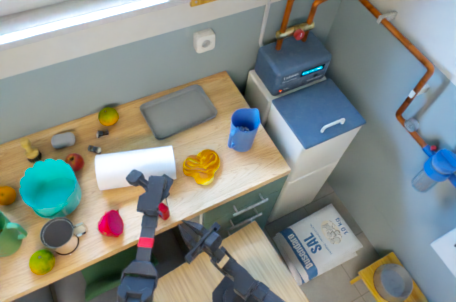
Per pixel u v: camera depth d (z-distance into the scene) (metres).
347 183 2.343
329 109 1.717
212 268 1.472
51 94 1.435
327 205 2.302
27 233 1.262
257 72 1.792
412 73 1.609
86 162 1.493
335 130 1.656
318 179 2.086
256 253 1.518
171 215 1.406
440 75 1.490
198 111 1.672
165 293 1.409
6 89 1.320
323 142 1.651
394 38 1.629
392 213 2.057
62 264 1.282
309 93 1.758
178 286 1.426
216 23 1.553
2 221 1.272
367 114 1.954
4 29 1.167
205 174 1.462
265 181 1.519
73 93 1.484
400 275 2.052
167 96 1.685
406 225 1.988
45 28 1.184
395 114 1.663
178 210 1.419
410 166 1.812
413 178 1.663
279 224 2.357
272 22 1.718
